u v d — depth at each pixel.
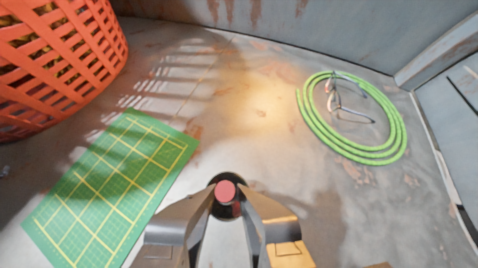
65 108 0.301
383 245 0.189
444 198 0.223
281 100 0.331
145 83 0.346
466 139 0.231
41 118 0.244
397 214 0.211
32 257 0.162
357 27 0.342
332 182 0.239
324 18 0.356
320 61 0.424
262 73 0.379
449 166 0.247
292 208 0.217
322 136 0.275
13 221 0.181
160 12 0.503
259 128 0.290
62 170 0.228
